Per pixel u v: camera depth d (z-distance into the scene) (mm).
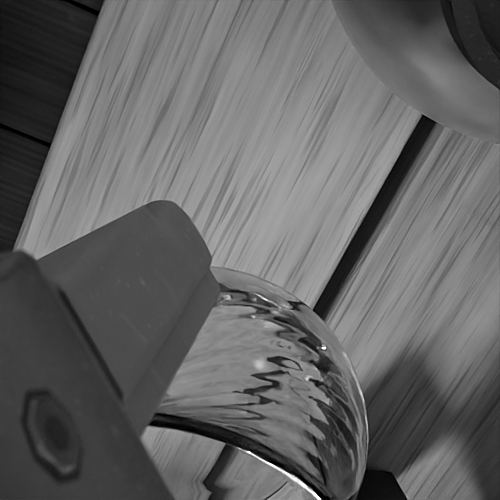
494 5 167
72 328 55
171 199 279
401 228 281
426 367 304
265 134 269
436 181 273
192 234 104
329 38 255
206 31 255
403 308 294
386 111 264
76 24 1021
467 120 187
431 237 282
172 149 272
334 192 276
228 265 289
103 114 267
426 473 325
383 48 183
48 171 277
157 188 278
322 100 263
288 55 257
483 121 186
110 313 76
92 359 56
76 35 1027
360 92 262
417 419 314
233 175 275
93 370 55
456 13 162
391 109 264
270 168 273
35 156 1096
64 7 1013
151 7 253
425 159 271
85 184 278
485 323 296
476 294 291
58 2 1011
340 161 272
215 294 103
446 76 178
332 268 289
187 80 262
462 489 328
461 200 276
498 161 270
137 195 279
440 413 313
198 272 100
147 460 56
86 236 95
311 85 261
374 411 313
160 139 270
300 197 277
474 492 328
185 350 89
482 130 189
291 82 261
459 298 292
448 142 268
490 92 176
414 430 316
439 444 319
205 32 255
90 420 53
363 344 301
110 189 278
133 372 75
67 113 268
